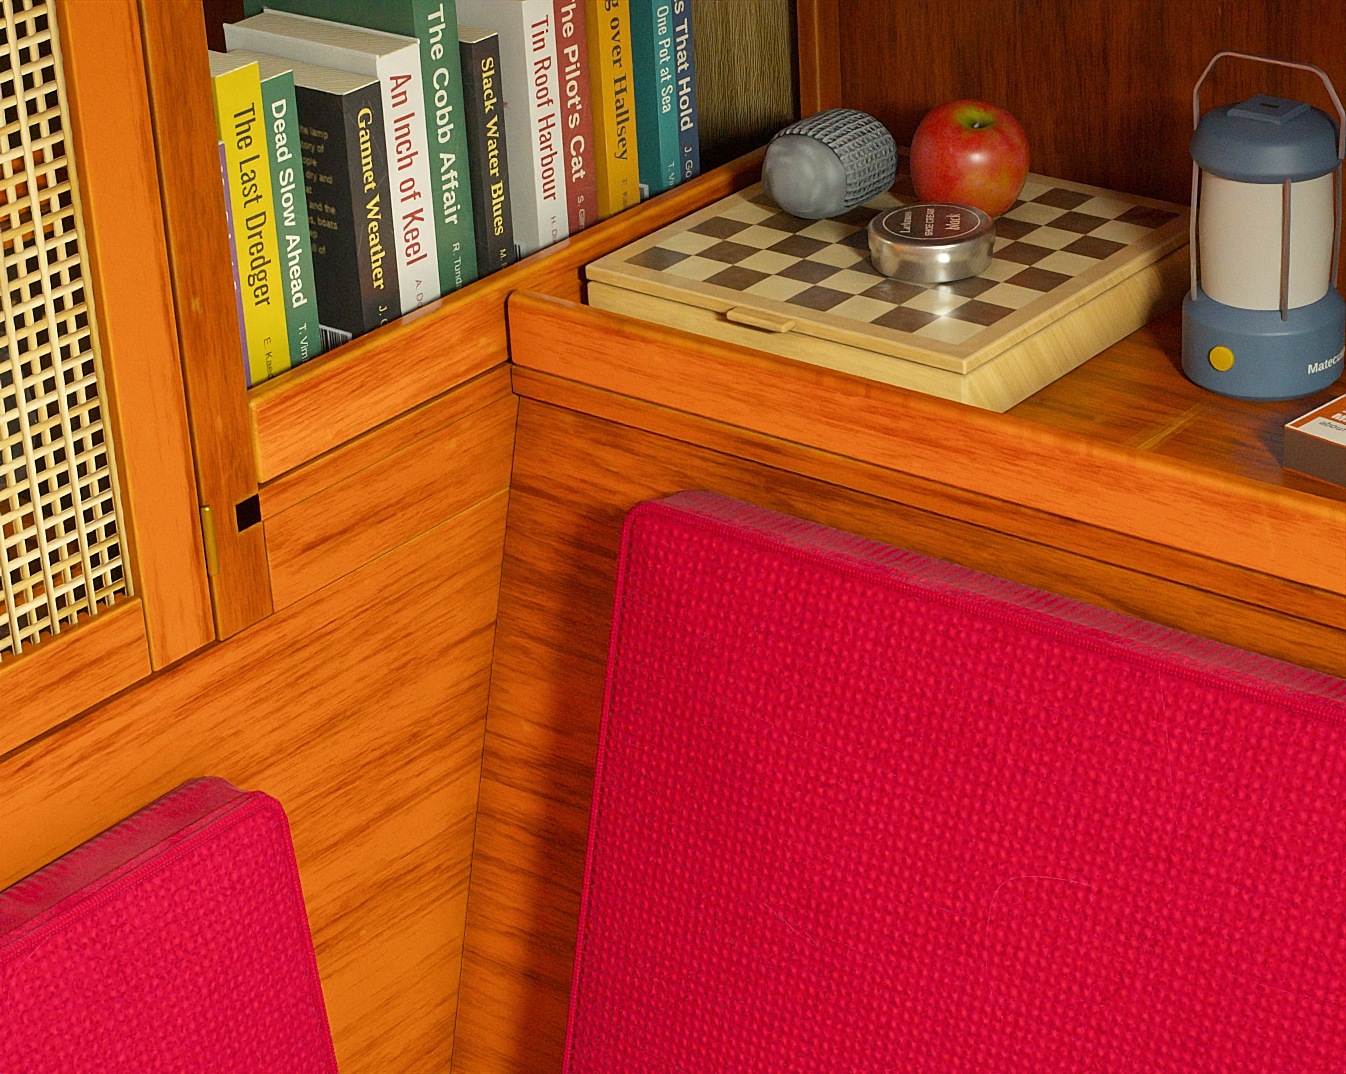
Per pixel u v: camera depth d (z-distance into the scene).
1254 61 1.816
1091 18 1.875
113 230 1.556
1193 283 1.727
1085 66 1.890
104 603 1.628
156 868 1.607
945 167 1.824
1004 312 1.735
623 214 1.881
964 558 1.657
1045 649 1.564
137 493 1.612
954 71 1.952
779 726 1.660
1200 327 1.720
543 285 1.824
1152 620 1.592
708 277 1.802
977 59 1.938
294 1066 1.698
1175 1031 1.529
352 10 1.769
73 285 1.555
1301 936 1.485
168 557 1.640
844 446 1.673
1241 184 1.678
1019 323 1.720
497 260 1.831
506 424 1.828
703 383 1.720
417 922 1.871
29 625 1.586
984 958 1.592
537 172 1.846
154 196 1.572
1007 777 1.578
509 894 1.882
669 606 1.701
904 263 1.775
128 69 1.539
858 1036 1.645
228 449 1.655
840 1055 1.654
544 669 1.843
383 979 1.859
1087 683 1.550
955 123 1.829
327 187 1.734
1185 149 1.867
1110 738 1.543
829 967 1.652
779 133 1.864
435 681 1.832
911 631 1.610
